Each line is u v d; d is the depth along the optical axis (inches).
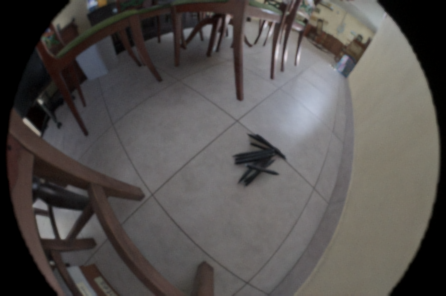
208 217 14.18
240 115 21.34
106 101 21.09
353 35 64.73
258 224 14.23
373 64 14.80
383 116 9.93
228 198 15.40
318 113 25.07
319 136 21.70
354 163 14.94
